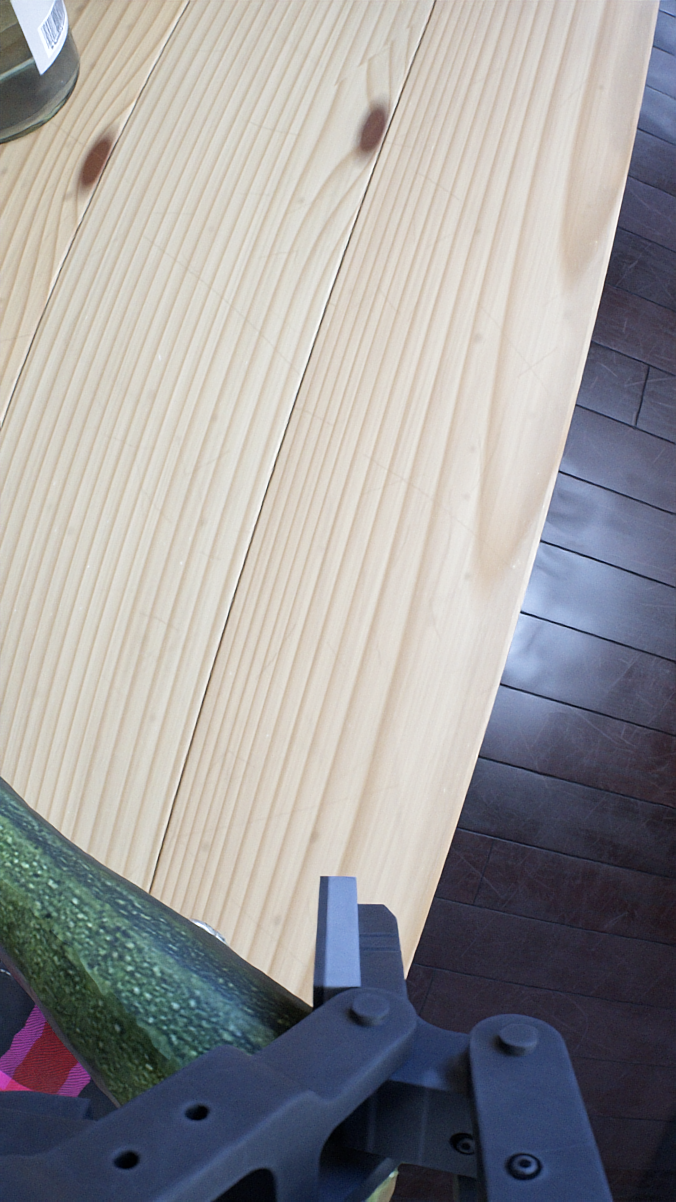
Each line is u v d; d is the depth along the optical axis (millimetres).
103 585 280
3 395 277
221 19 288
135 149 283
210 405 285
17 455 277
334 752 287
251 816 283
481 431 294
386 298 292
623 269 1269
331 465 289
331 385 289
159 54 286
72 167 281
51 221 280
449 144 296
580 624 1248
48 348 279
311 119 290
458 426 294
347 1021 86
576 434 1253
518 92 299
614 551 1256
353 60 293
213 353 285
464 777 291
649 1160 1249
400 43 295
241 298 286
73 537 279
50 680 277
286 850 284
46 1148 62
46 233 279
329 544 288
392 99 294
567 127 301
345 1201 76
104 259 282
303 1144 68
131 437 282
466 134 297
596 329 1261
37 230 279
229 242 286
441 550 292
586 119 302
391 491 291
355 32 293
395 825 288
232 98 287
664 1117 1252
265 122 289
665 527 1266
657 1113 1251
